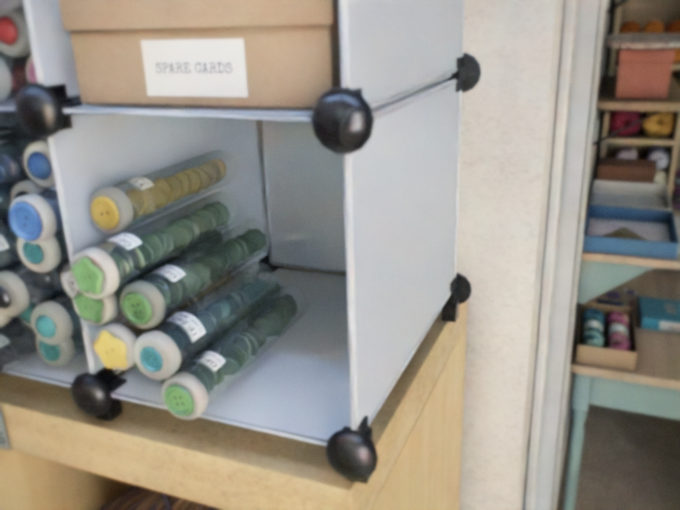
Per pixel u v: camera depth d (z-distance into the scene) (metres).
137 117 0.556
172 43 0.425
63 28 0.447
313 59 0.397
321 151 0.725
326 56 0.393
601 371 2.025
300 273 0.776
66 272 0.537
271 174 0.758
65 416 0.564
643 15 2.732
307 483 0.480
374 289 0.464
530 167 0.750
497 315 0.825
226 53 0.414
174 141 0.606
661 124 2.655
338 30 0.399
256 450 0.513
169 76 0.434
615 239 1.894
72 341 0.577
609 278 2.013
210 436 0.532
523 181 0.758
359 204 0.418
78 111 0.454
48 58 0.464
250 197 0.745
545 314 0.895
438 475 0.755
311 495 0.482
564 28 0.772
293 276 0.768
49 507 0.728
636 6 2.731
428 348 0.660
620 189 2.495
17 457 0.680
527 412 0.897
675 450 2.846
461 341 0.801
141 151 0.565
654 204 2.338
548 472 2.103
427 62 0.528
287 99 0.411
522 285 0.800
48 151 0.509
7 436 0.600
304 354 0.591
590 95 1.713
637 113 2.673
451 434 0.803
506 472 0.895
